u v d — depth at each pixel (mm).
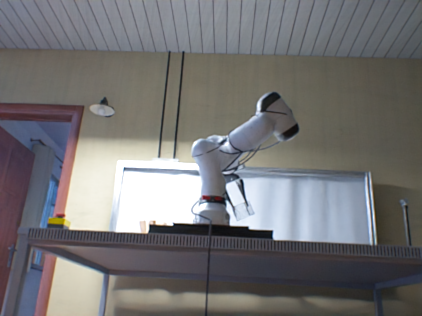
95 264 2431
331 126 3255
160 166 3004
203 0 2948
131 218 2928
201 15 3097
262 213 2917
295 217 2910
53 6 3092
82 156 3234
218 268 2335
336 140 3211
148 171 3056
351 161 3146
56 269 2930
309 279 2650
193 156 1737
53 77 3502
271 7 2977
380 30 3145
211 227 1497
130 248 1554
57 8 3111
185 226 1582
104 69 3514
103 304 2668
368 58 3466
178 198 2965
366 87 3369
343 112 3295
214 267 2299
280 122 1687
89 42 3485
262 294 2824
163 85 3439
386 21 3048
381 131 3226
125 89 3437
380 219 2981
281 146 3208
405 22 3048
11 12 3181
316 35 3240
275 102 1684
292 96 3362
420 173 3094
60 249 1890
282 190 2976
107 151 3242
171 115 3337
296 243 1508
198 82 3438
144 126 3309
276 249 1501
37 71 3529
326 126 3256
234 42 3379
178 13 3090
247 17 3090
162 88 3429
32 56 3586
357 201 2931
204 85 3426
